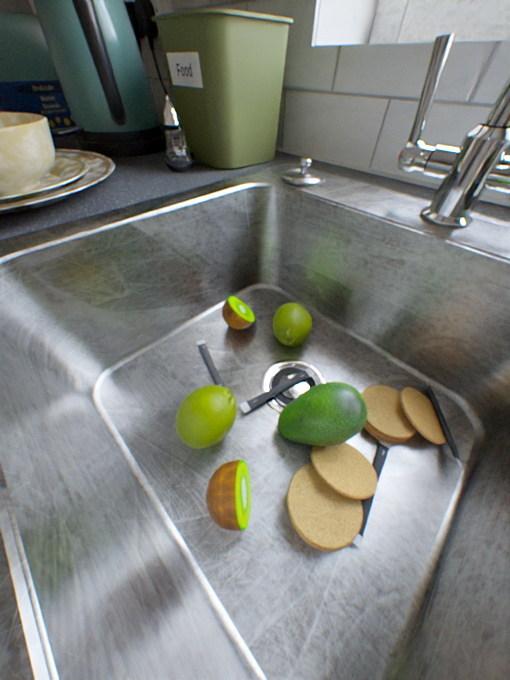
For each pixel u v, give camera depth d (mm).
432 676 151
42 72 574
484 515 204
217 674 138
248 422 293
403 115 343
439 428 281
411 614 191
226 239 375
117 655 92
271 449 273
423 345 318
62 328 272
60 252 239
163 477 253
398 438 265
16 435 130
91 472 174
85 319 287
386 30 423
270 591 199
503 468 224
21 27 525
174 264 334
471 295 256
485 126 232
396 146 367
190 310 395
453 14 367
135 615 114
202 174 388
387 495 245
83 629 87
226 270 407
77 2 296
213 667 139
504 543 172
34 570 86
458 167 237
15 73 551
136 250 289
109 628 97
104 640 91
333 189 343
